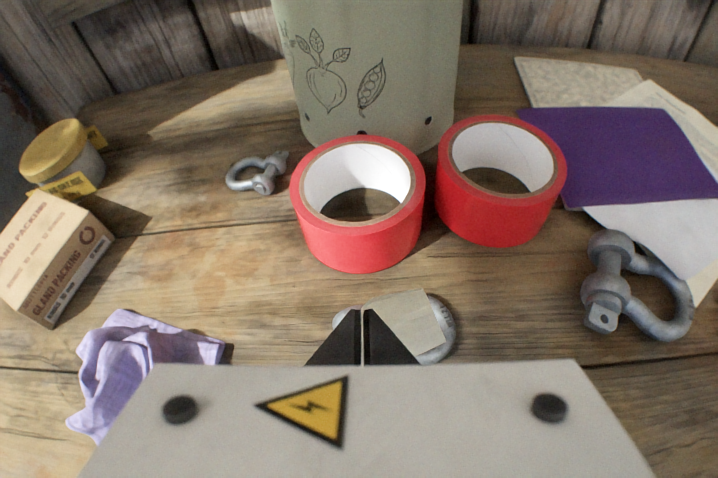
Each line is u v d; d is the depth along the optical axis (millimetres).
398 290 310
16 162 519
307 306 315
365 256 297
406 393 65
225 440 57
